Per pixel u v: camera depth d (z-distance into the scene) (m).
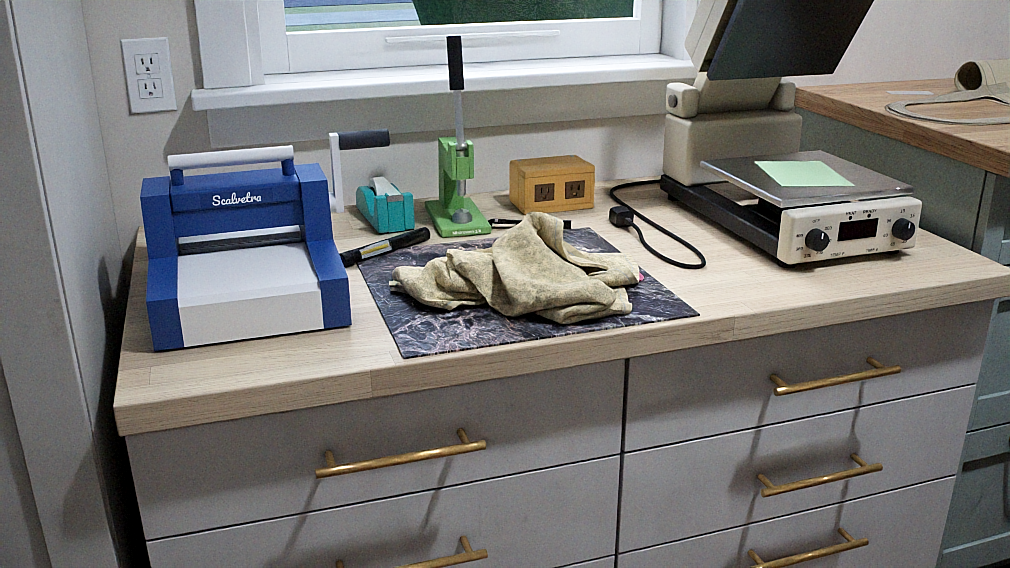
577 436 1.181
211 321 1.062
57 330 0.934
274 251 1.192
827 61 1.444
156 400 0.956
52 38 1.042
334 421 1.063
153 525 1.039
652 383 1.188
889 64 1.831
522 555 1.224
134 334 1.104
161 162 1.464
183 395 0.965
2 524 0.998
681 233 1.441
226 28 1.408
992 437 1.556
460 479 1.148
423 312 1.156
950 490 1.457
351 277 1.274
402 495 1.132
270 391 0.992
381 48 1.593
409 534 1.154
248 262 1.155
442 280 1.178
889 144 1.552
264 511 1.077
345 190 1.576
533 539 1.220
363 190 1.504
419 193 1.620
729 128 1.514
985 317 1.339
